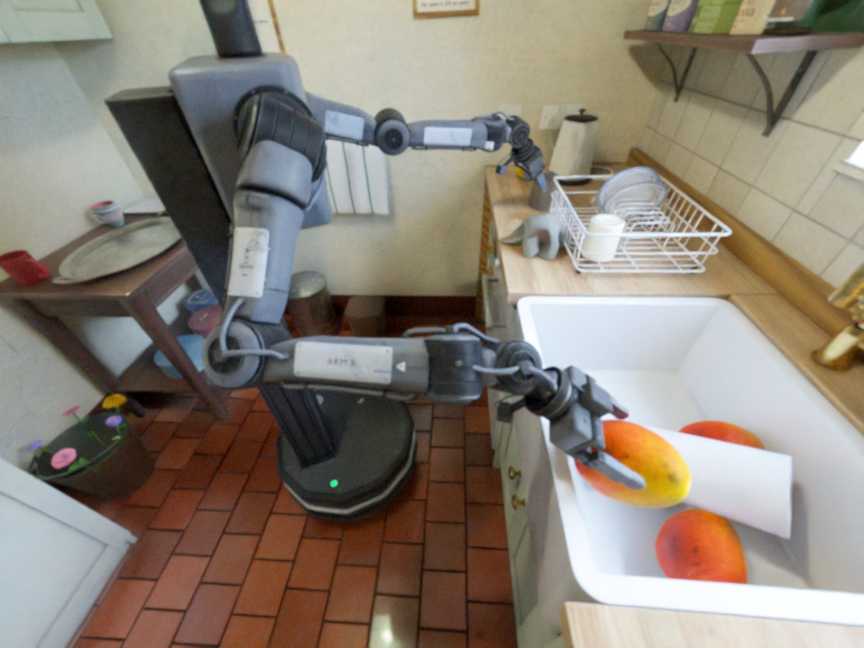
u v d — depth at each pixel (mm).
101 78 1470
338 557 1231
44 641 1000
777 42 683
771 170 868
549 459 538
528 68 1351
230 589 1173
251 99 495
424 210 1756
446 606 1117
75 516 1070
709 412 828
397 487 1307
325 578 1185
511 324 953
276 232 462
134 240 1419
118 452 1300
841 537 551
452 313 2194
